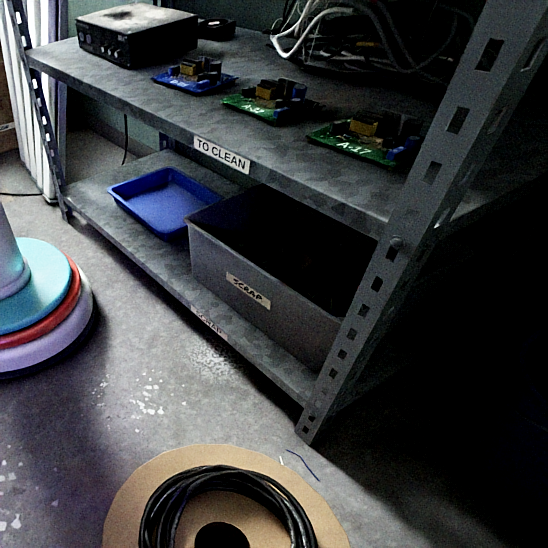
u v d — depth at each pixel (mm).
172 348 999
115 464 825
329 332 682
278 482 518
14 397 957
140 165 1366
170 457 592
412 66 613
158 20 845
